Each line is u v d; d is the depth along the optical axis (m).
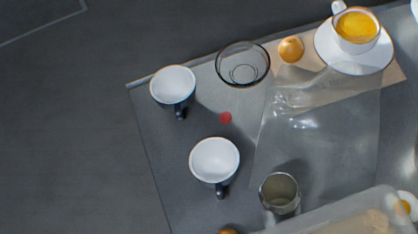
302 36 1.052
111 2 2.089
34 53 2.010
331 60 1.015
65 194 1.809
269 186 0.878
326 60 1.010
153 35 2.027
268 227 0.901
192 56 1.991
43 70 1.980
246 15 2.057
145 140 0.980
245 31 2.030
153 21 2.050
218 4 2.077
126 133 1.884
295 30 1.062
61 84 1.957
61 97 1.937
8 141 1.878
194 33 2.028
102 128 1.891
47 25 2.032
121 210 1.790
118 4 2.085
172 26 2.041
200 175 0.937
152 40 2.018
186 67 1.032
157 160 0.967
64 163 1.847
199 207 0.938
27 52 2.012
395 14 1.081
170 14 2.061
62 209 1.791
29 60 1.999
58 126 1.896
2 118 1.911
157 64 1.980
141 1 2.088
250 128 0.988
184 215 0.933
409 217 0.931
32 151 1.863
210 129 0.987
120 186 1.818
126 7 2.078
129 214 1.786
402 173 0.962
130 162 1.847
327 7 2.073
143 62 1.984
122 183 1.822
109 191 1.812
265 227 0.917
